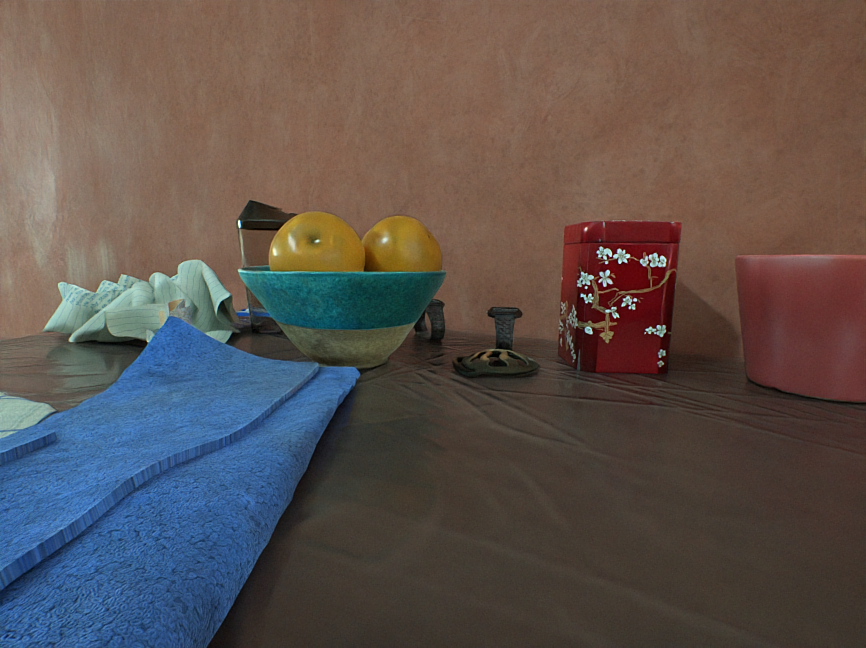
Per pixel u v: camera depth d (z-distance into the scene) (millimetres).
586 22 468
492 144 533
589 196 486
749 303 329
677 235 348
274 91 694
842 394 295
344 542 149
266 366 323
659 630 116
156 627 93
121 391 269
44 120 1059
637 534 155
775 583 133
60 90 1006
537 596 127
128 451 173
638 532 156
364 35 602
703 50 422
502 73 517
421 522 160
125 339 458
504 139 525
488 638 113
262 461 171
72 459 166
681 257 451
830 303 285
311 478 190
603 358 362
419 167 585
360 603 123
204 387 276
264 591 127
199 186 811
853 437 242
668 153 446
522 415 267
